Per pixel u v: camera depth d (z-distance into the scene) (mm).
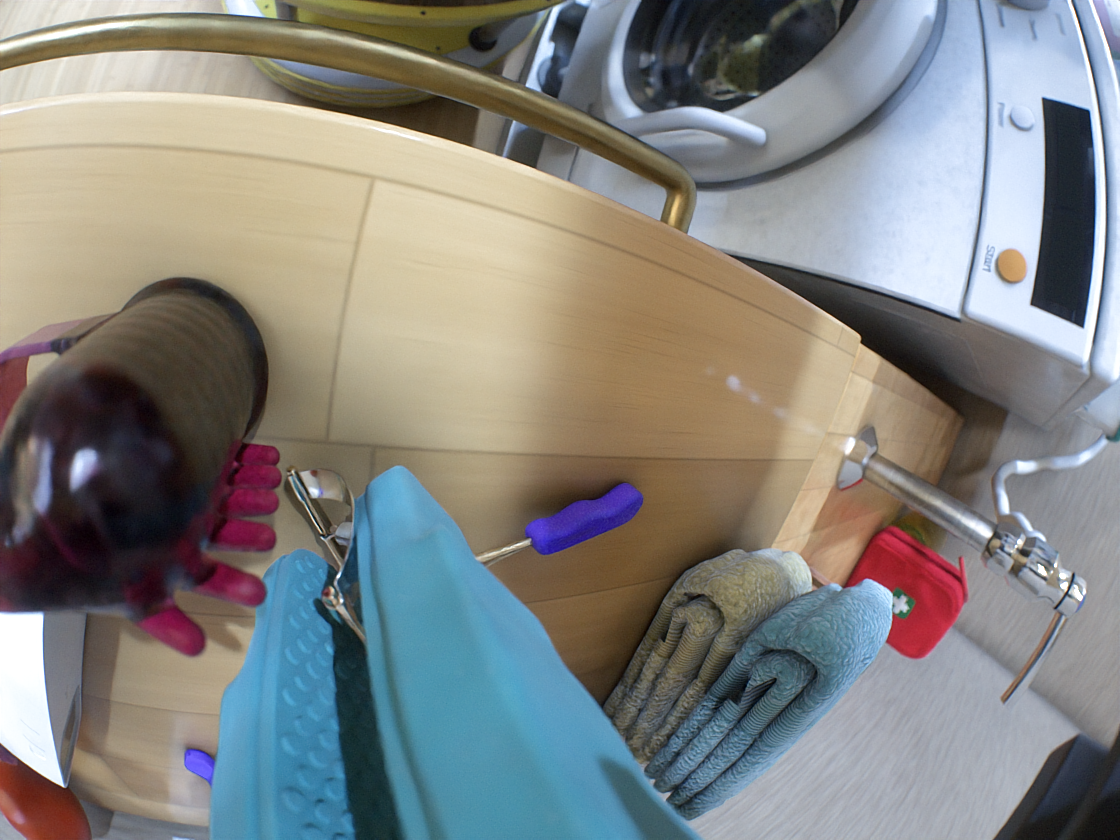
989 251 172
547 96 134
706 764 136
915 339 360
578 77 639
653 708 168
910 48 179
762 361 146
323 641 62
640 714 177
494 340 98
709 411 142
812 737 308
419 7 314
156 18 59
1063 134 101
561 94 686
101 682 71
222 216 61
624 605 165
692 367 130
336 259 75
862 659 118
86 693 68
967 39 145
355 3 284
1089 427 339
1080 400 164
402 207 77
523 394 106
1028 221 144
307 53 93
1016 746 225
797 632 122
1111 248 91
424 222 80
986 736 263
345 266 77
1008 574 159
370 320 83
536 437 113
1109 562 260
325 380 83
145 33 59
